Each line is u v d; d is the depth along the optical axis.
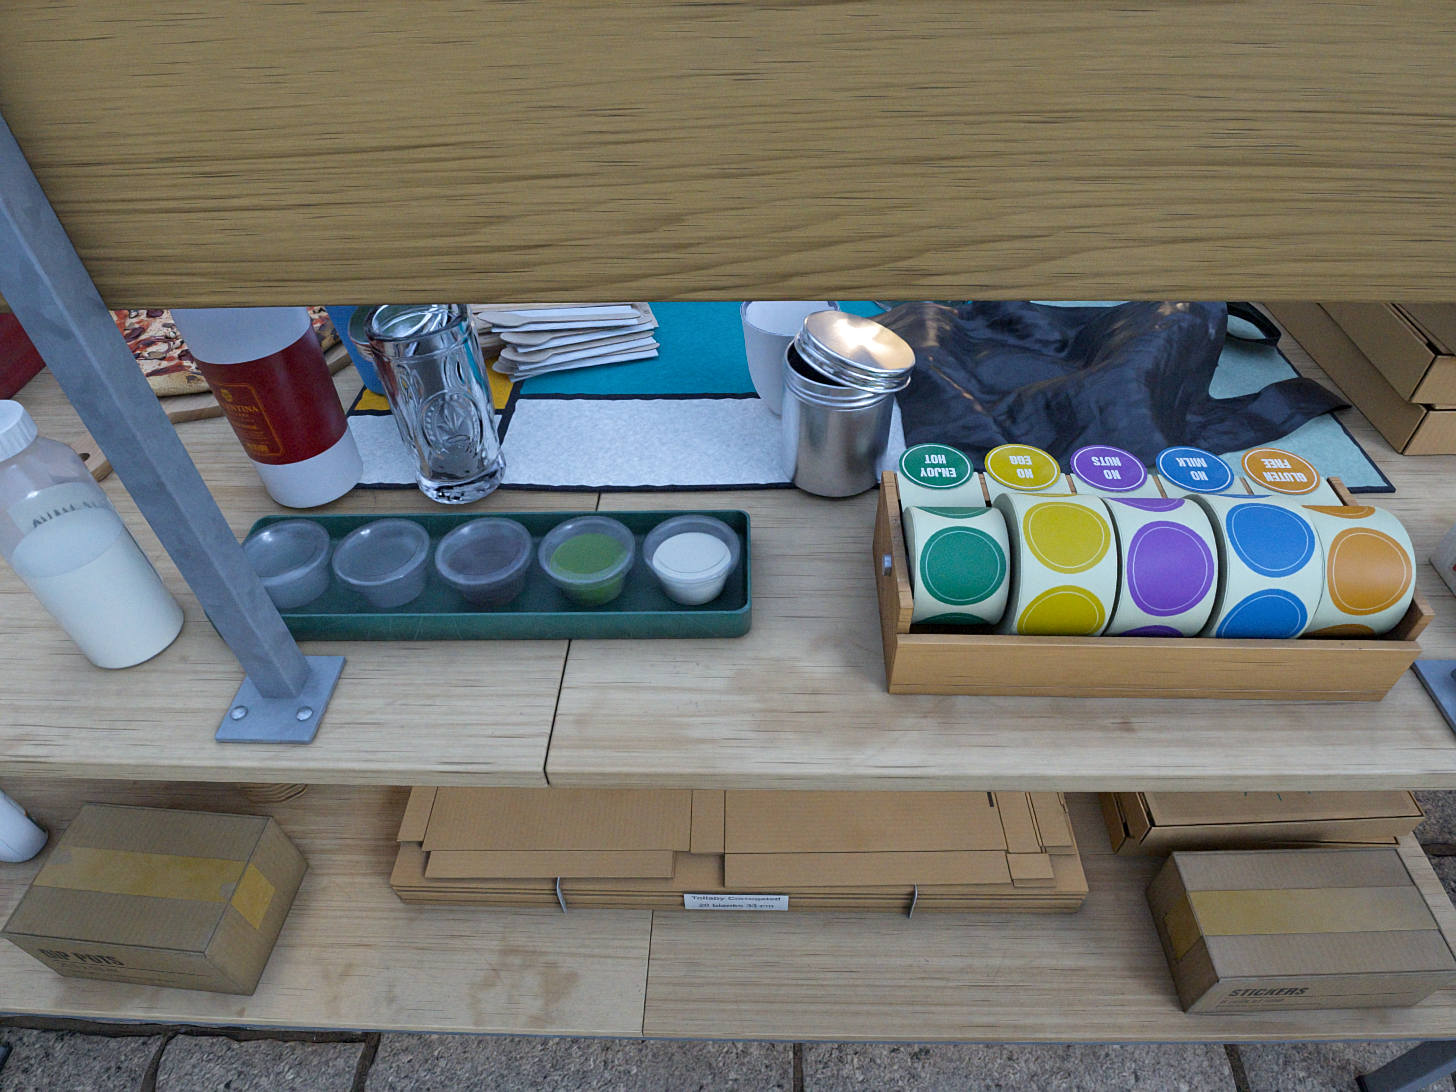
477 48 0.301
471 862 1.000
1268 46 0.294
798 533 0.642
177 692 0.546
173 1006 0.950
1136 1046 1.173
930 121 0.315
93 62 0.304
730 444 0.715
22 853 1.062
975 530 0.504
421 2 0.291
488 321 0.771
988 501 0.560
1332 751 0.499
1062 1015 0.930
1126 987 0.949
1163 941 0.975
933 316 0.807
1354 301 0.360
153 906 0.911
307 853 1.081
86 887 0.926
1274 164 0.322
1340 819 1.034
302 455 0.632
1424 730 0.508
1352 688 0.515
